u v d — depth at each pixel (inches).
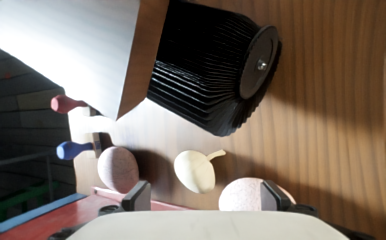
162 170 14.38
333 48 8.82
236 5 10.69
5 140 114.23
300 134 9.72
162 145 14.17
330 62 8.90
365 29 8.34
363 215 8.93
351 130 8.77
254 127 10.79
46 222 14.47
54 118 88.20
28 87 96.66
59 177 90.69
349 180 8.98
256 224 3.23
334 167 9.18
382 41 8.17
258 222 3.31
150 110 14.44
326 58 8.96
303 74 9.44
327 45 8.91
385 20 8.13
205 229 3.04
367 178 8.71
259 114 10.59
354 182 8.91
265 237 2.83
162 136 14.10
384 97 8.26
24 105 100.59
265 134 10.54
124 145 16.18
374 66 8.29
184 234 2.91
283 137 10.11
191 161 10.79
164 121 13.88
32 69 93.13
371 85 8.36
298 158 9.87
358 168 8.79
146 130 14.82
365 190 8.78
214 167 12.23
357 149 8.74
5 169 117.01
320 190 9.54
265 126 10.50
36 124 96.65
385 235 8.75
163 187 14.48
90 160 18.70
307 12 9.17
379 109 8.32
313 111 9.37
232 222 3.30
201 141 12.53
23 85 98.70
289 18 9.53
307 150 9.64
